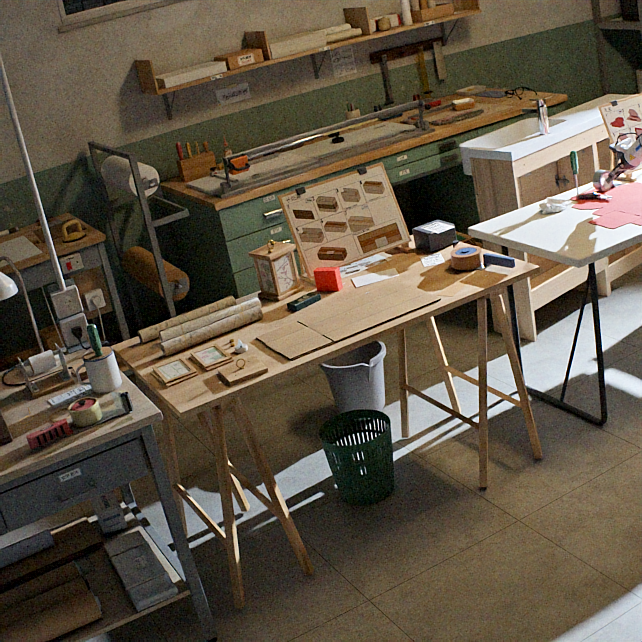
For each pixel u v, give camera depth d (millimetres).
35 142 4842
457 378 4288
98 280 4503
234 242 4619
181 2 5021
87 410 2594
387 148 4884
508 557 3048
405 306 3074
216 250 4759
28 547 3108
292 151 5175
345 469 3427
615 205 3723
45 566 3065
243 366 2857
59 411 2744
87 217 5078
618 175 3661
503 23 6044
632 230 3435
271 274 3345
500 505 3325
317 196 3469
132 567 2949
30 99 4772
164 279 4525
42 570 3060
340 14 5486
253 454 2939
